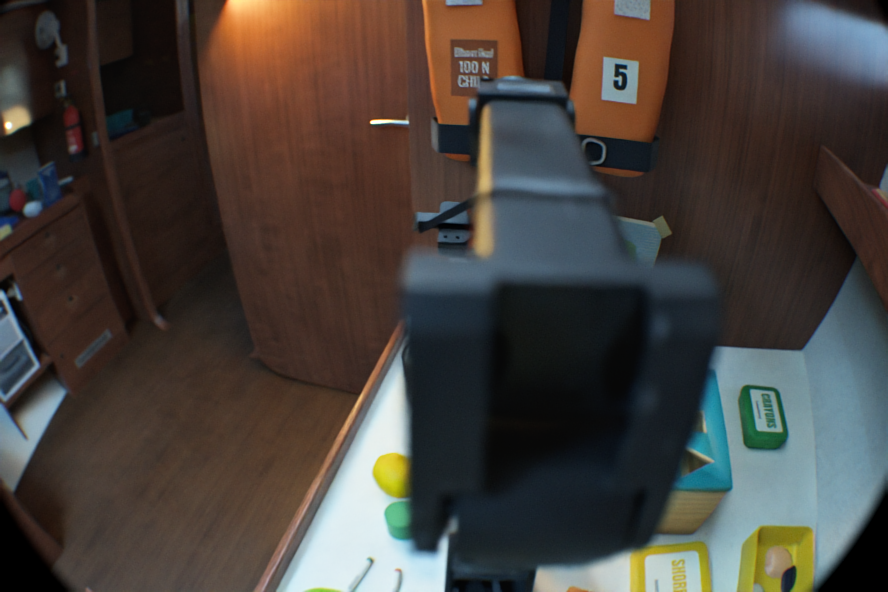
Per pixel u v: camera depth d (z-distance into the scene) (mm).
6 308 1130
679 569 373
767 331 696
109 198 1658
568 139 217
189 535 1044
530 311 121
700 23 513
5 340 1115
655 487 116
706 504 387
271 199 1340
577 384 136
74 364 1490
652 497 117
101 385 1570
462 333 110
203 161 2378
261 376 1729
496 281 116
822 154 510
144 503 1109
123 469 1212
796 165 555
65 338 1445
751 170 586
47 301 1346
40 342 1343
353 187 1252
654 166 574
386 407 659
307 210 1325
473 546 125
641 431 112
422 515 126
